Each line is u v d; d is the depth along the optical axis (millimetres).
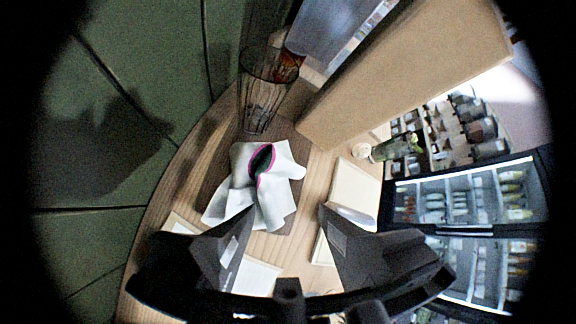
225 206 201
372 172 385
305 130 286
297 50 209
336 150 339
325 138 279
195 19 83
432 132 1328
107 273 75
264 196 178
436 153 1203
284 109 305
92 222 59
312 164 299
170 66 98
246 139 249
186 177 195
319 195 288
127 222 116
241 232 87
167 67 95
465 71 60
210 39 124
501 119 565
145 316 95
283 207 234
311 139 302
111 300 70
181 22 73
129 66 56
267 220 177
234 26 144
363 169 369
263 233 225
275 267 213
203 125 225
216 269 55
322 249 251
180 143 201
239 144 206
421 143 1628
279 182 247
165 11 52
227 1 96
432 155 1194
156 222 157
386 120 169
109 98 53
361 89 153
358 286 52
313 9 222
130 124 86
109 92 51
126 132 84
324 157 318
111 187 82
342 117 211
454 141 1179
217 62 173
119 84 57
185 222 176
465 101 1059
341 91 169
